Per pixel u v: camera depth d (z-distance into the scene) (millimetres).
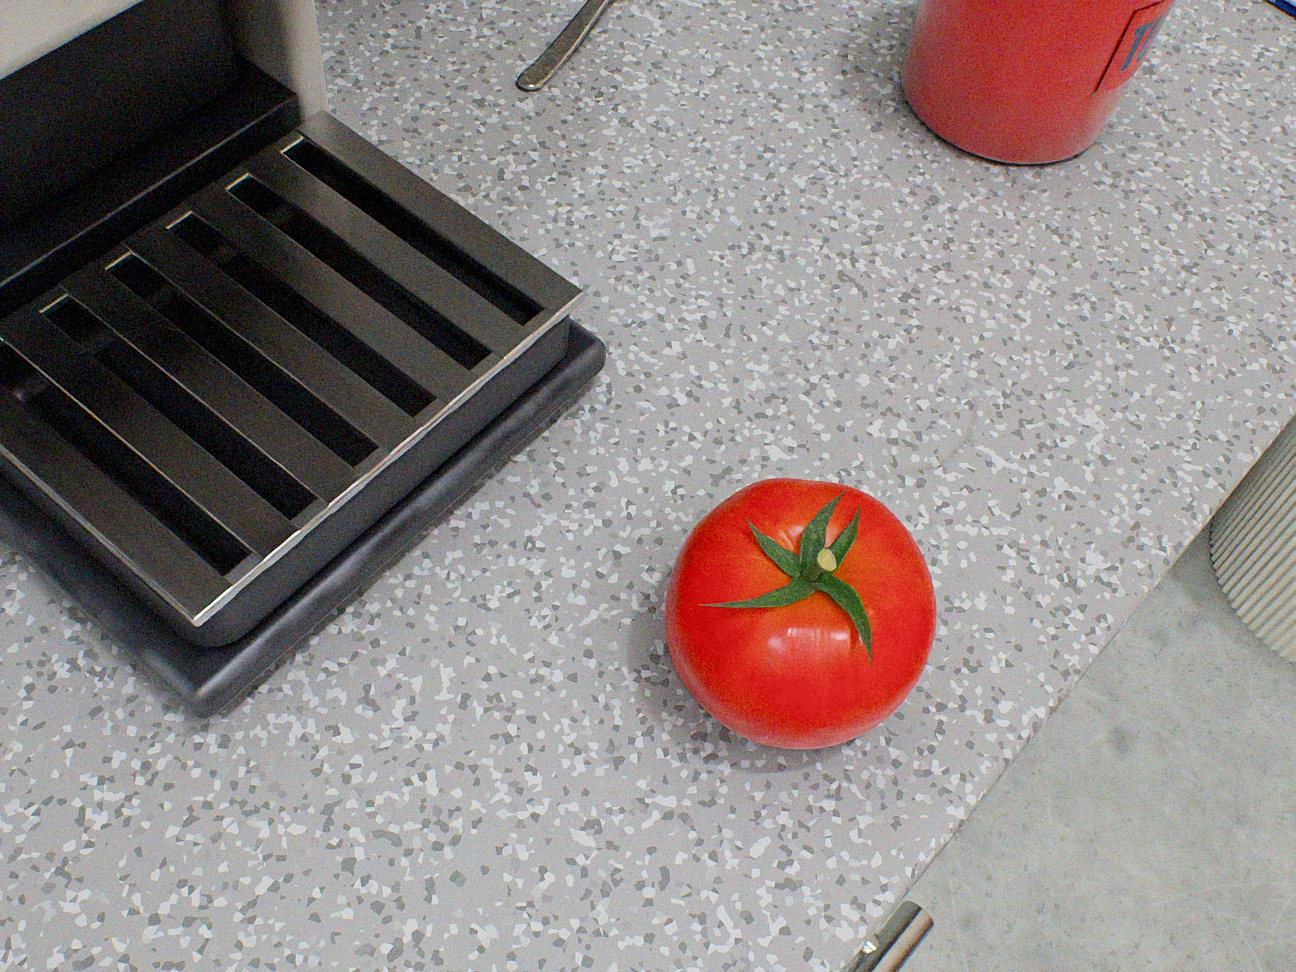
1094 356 424
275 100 386
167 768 327
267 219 393
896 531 323
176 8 351
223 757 330
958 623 368
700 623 313
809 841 331
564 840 326
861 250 441
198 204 366
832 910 322
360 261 364
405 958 308
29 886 309
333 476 323
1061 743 1334
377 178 377
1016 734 351
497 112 462
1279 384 424
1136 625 1415
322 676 344
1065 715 1351
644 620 360
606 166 452
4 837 315
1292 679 1395
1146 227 458
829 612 308
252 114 382
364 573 345
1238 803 1315
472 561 365
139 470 344
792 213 447
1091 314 434
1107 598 376
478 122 458
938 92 458
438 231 368
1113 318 434
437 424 338
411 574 362
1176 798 1312
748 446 394
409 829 324
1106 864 1270
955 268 440
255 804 324
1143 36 428
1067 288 439
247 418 330
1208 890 1264
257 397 333
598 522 376
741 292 426
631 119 465
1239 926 1248
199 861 316
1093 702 1362
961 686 357
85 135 352
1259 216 465
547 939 313
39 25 214
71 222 355
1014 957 1215
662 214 442
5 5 207
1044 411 410
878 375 413
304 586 335
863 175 460
